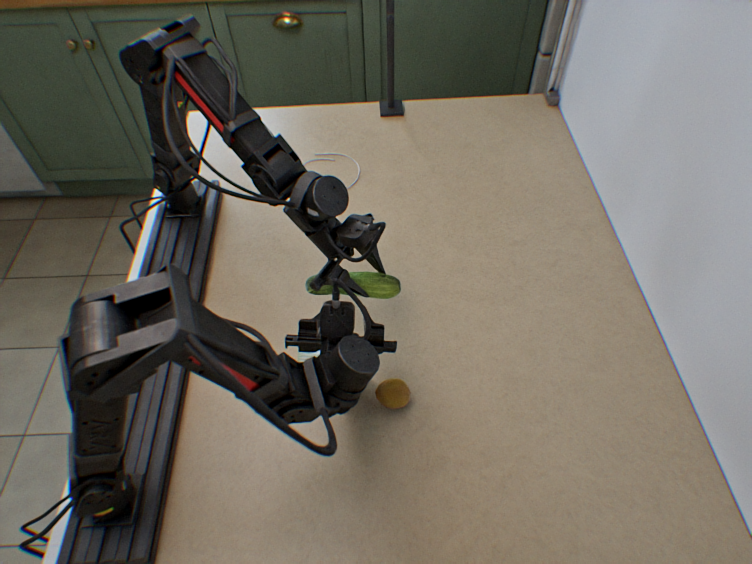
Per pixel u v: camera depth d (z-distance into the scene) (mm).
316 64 1910
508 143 1313
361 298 1031
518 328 982
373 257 926
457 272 1066
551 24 1742
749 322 738
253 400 476
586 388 905
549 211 1166
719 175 784
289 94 2001
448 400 897
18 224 2344
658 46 923
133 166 2234
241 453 848
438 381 919
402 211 1175
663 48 909
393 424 873
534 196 1196
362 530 774
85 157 2201
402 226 1147
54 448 1714
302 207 806
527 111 1393
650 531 765
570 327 981
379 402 897
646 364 931
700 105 818
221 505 800
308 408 687
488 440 853
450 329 984
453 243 1114
